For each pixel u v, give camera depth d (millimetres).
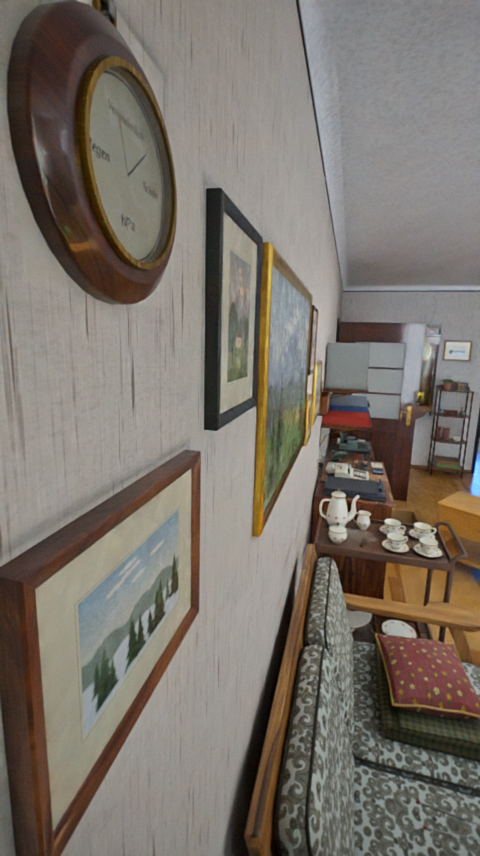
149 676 375
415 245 3329
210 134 460
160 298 371
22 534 229
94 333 280
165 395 396
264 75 673
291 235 1059
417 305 5599
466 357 5547
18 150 203
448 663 1529
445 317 5538
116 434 316
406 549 2121
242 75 558
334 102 1382
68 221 224
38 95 199
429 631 2352
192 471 442
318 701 1076
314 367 1847
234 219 521
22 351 220
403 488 4669
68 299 252
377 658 1720
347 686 1443
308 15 986
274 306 833
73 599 257
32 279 223
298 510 1788
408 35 1077
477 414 5647
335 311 3924
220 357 494
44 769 235
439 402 5481
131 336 327
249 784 1051
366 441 4564
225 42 485
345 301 5824
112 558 298
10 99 198
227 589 685
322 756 961
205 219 465
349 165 1872
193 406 471
